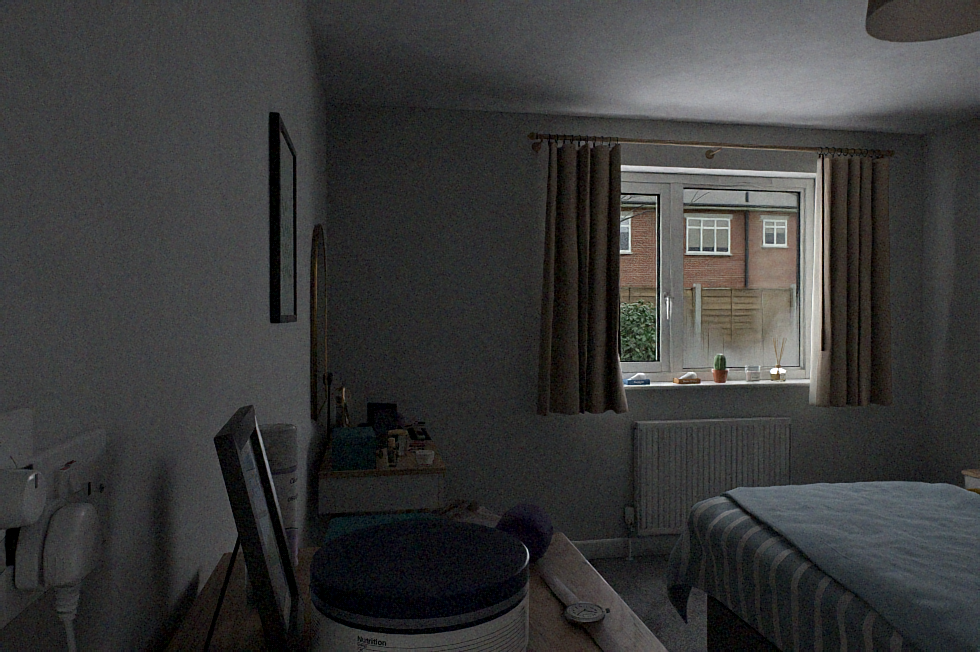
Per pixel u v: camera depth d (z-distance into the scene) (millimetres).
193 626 635
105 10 520
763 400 3733
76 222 467
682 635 2699
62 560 370
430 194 3393
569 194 3334
